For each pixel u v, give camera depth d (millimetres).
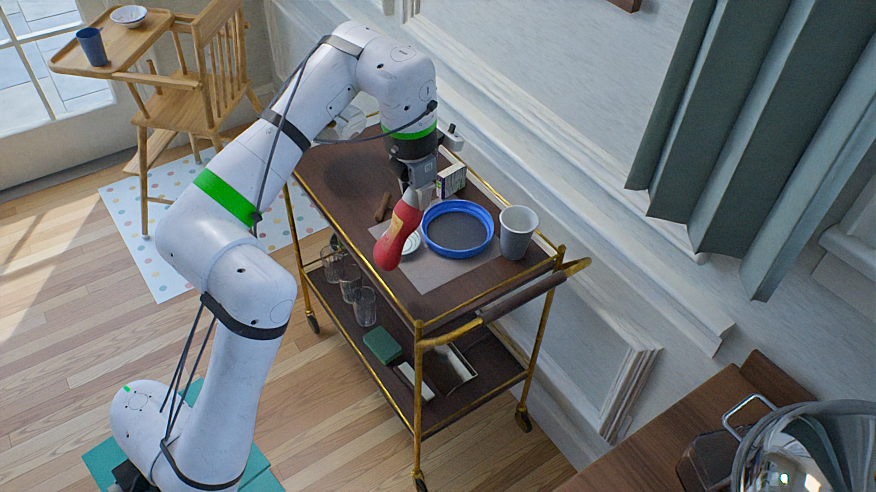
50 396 2126
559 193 1448
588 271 1538
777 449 778
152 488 1291
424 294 1436
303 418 2087
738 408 886
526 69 1431
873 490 707
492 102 1599
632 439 1095
